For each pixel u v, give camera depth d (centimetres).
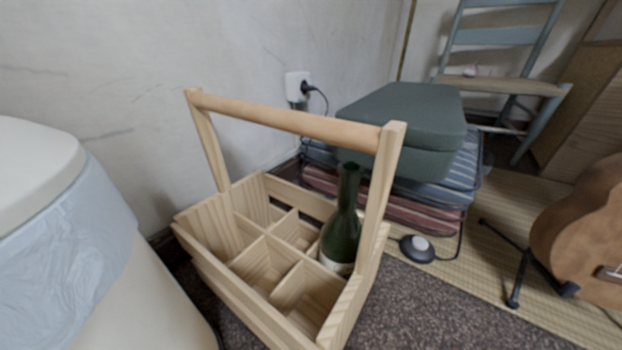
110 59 26.2
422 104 45.0
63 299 9.2
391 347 30.6
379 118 35.7
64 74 23.6
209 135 30.0
